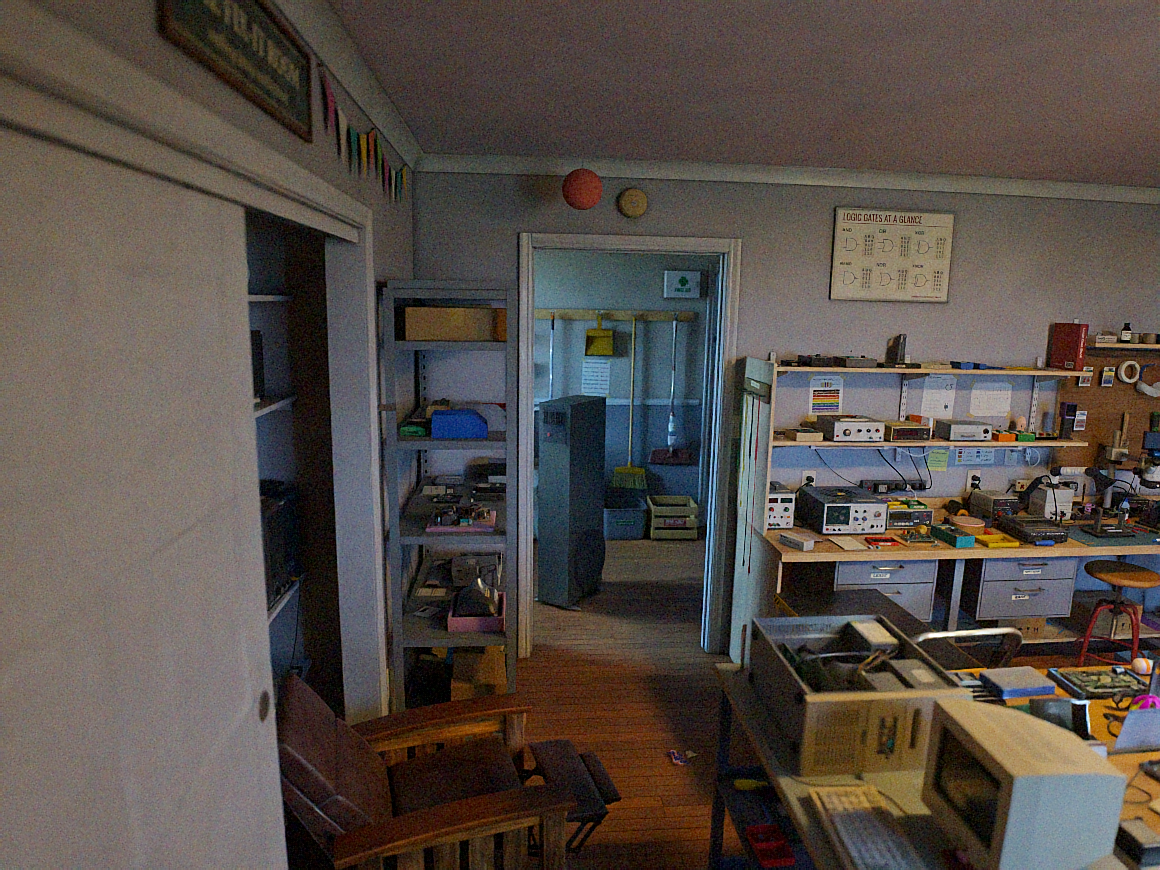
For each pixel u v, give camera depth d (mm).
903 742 1577
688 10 1616
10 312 727
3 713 713
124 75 854
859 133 2728
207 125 1098
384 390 2691
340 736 2192
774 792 2008
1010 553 3163
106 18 837
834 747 1565
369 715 2586
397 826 1931
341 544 2470
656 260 5684
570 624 4180
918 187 3521
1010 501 3564
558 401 4284
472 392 3529
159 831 1028
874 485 3735
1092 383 3754
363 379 2381
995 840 1206
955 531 3234
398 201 2963
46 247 780
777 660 1757
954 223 3559
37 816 760
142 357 1002
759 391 3324
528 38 1814
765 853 1801
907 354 3672
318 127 1768
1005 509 3568
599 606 4437
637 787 2764
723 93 2261
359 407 2395
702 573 5011
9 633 722
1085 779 1200
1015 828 1179
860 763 1577
